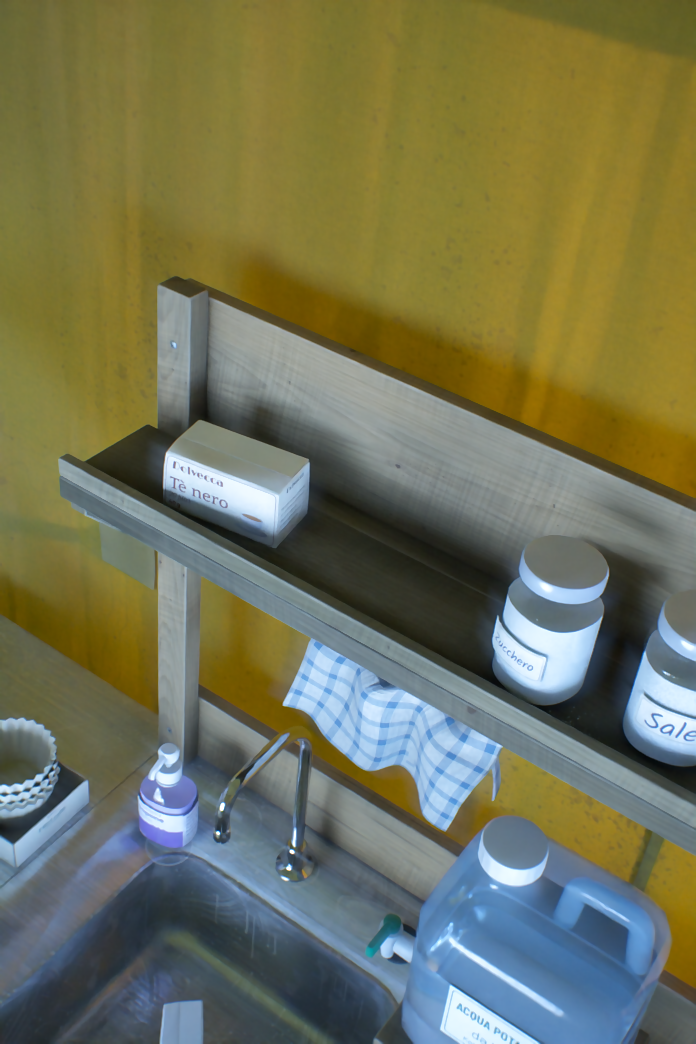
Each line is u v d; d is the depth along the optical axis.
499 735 1.043
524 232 1.110
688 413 1.097
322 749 1.639
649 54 0.973
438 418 1.141
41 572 1.858
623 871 1.413
